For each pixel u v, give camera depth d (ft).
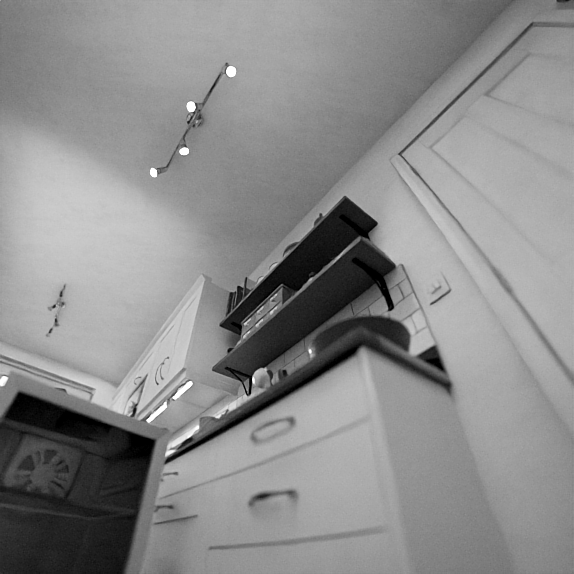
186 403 6.340
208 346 5.968
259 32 4.531
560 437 1.749
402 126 5.276
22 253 7.537
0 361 10.095
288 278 5.335
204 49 4.679
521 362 2.161
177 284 8.445
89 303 8.939
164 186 6.433
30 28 4.300
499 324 2.445
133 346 10.485
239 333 6.371
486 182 3.047
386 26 4.456
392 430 1.696
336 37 4.587
